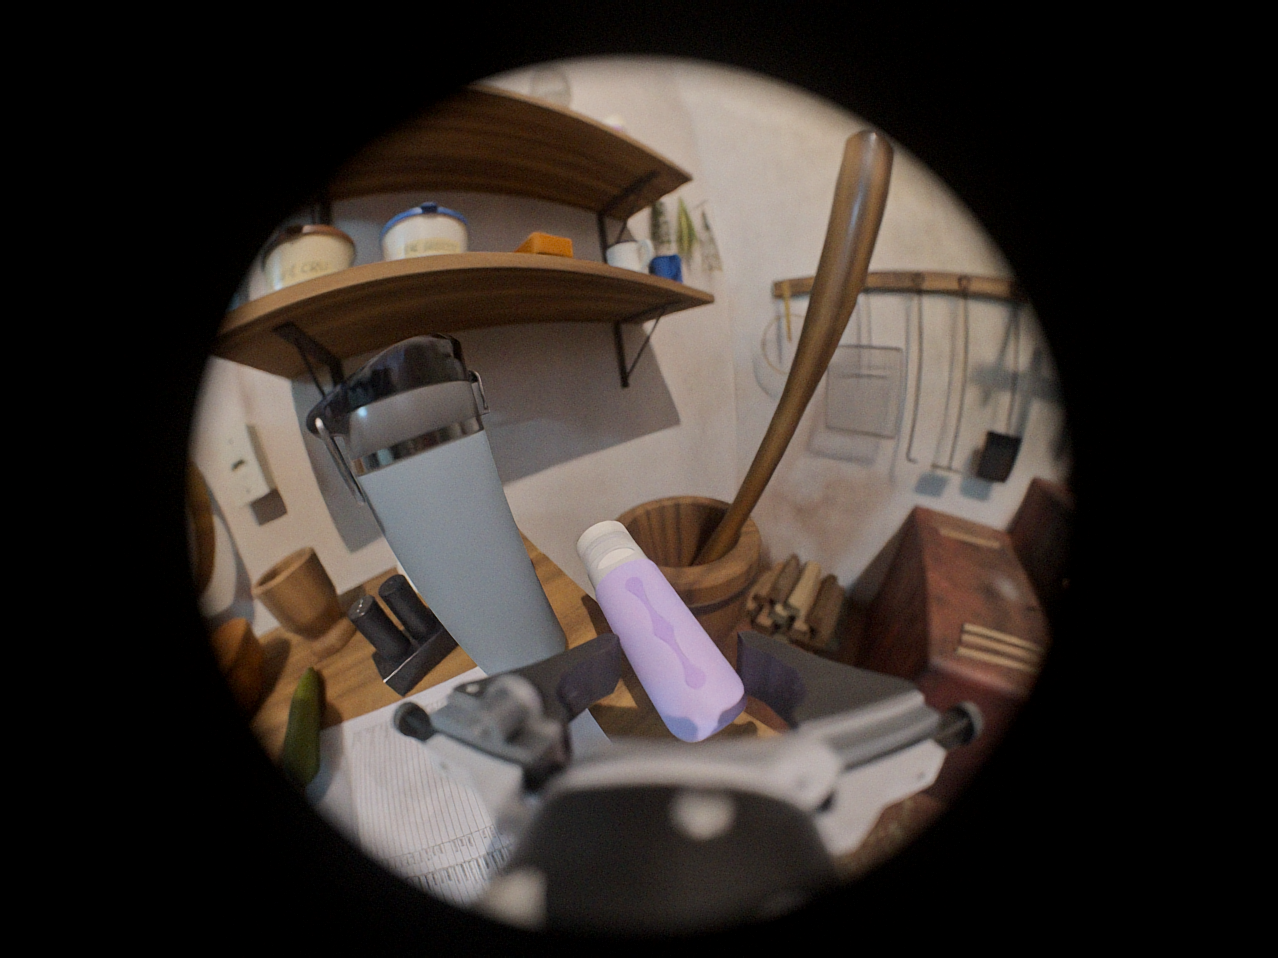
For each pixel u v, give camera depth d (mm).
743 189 565
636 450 746
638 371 678
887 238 356
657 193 374
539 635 162
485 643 134
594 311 456
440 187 210
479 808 84
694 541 698
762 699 86
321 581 184
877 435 637
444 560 109
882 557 788
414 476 92
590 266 272
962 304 286
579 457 624
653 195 382
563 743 53
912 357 491
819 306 198
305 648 172
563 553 659
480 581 123
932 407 497
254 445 152
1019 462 286
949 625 261
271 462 189
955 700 183
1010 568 259
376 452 81
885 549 771
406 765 98
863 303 534
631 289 358
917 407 539
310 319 114
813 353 230
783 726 590
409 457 89
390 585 174
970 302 262
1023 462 274
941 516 535
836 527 925
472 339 389
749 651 98
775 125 303
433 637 192
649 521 670
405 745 112
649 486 820
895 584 609
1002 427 315
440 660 195
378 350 282
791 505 1066
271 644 154
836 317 193
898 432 621
